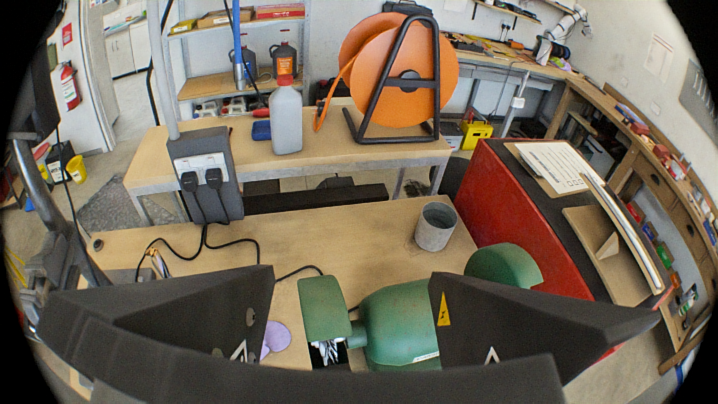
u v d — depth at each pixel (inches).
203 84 73.42
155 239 25.53
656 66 55.10
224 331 2.60
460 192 37.11
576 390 44.67
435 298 4.59
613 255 20.82
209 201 26.93
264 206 33.54
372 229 30.84
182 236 27.32
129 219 48.49
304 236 29.32
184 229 27.95
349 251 28.68
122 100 111.59
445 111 112.61
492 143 31.27
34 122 8.88
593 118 85.93
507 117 90.21
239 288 3.13
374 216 32.08
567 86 79.48
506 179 28.22
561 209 25.00
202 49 73.03
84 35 50.14
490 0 72.60
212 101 77.86
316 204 34.87
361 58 24.60
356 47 29.24
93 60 60.32
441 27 86.70
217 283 2.58
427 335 15.44
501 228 29.76
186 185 23.38
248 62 69.74
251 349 3.43
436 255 29.32
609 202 19.39
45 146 62.86
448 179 49.08
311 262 27.36
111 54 118.24
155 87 120.46
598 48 79.96
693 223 38.80
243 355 3.07
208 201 26.90
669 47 44.96
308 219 30.87
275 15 61.27
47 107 9.71
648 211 71.62
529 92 113.61
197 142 22.25
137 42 122.16
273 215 30.72
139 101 110.12
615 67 74.91
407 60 25.65
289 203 34.27
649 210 71.12
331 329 13.51
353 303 24.96
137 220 48.68
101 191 52.32
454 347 3.52
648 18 48.94
